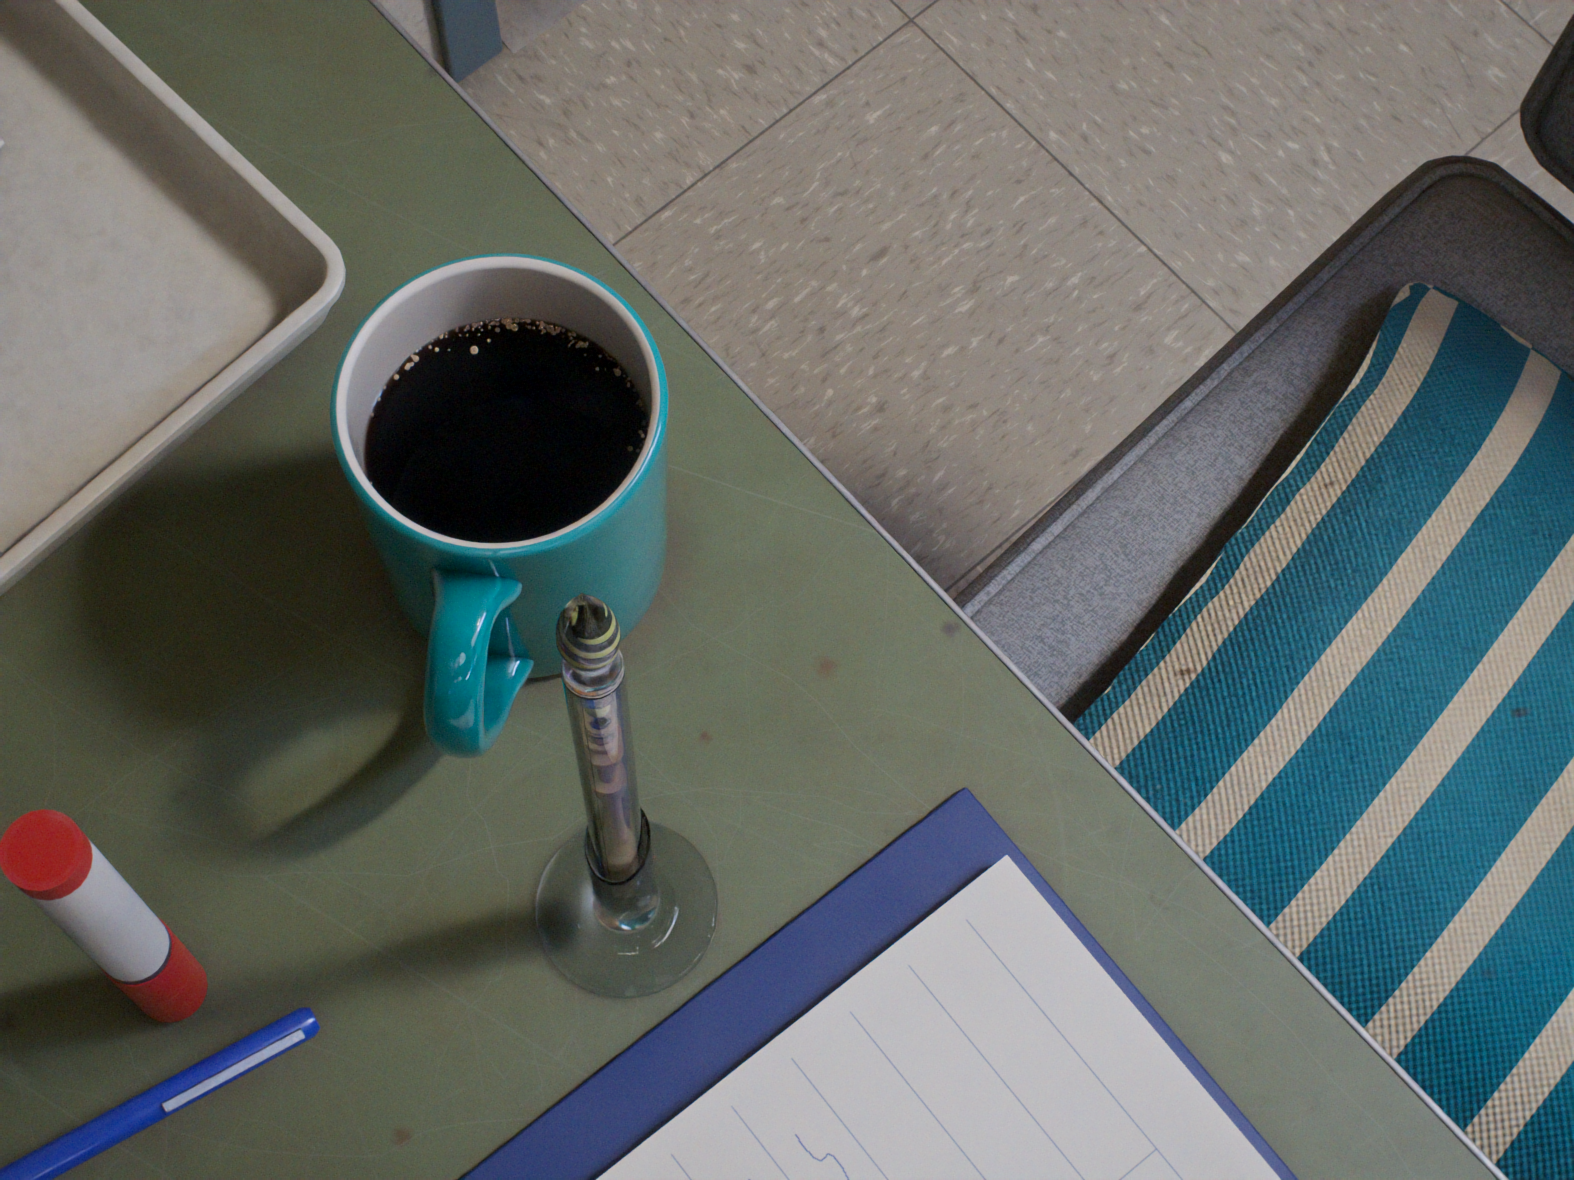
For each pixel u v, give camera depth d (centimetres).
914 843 65.5
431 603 62.5
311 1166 62.4
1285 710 92.0
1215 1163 62.0
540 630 63.2
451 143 72.8
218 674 66.9
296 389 69.9
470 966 64.3
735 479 69.3
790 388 153.3
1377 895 89.0
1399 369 99.9
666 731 66.7
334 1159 62.5
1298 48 163.0
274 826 65.4
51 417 69.1
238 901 64.7
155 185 71.7
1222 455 102.0
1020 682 67.4
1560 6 164.7
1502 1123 87.1
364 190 72.2
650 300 71.2
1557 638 93.1
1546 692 92.1
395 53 73.9
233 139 72.7
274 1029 62.8
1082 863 65.7
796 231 157.2
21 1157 61.9
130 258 70.9
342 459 58.8
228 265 70.9
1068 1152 62.0
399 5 150.3
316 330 70.6
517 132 159.1
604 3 162.7
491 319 63.2
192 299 70.5
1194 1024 64.3
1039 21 163.2
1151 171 159.4
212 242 71.1
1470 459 96.3
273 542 68.3
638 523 60.9
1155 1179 61.9
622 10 162.6
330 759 66.1
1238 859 90.0
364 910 64.7
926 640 67.8
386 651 67.2
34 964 64.0
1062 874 65.6
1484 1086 87.3
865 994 63.3
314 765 66.1
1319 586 94.3
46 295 70.4
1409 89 162.1
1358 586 94.0
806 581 68.3
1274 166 159.8
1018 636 99.1
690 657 67.4
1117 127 160.5
